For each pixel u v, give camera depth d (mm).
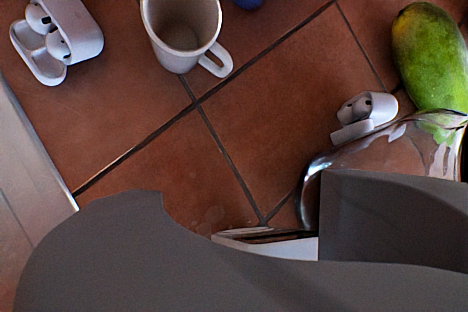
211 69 256
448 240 54
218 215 259
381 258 77
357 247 85
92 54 237
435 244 58
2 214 350
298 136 294
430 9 291
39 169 224
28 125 228
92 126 243
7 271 343
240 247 149
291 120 294
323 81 312
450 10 384
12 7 240
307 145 295
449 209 54
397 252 71
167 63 243
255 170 276
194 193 257
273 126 288
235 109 280
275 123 289
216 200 261
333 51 322
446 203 55
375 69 334
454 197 57
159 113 259
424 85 302
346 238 90
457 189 62
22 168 222
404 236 68
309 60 311
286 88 298
